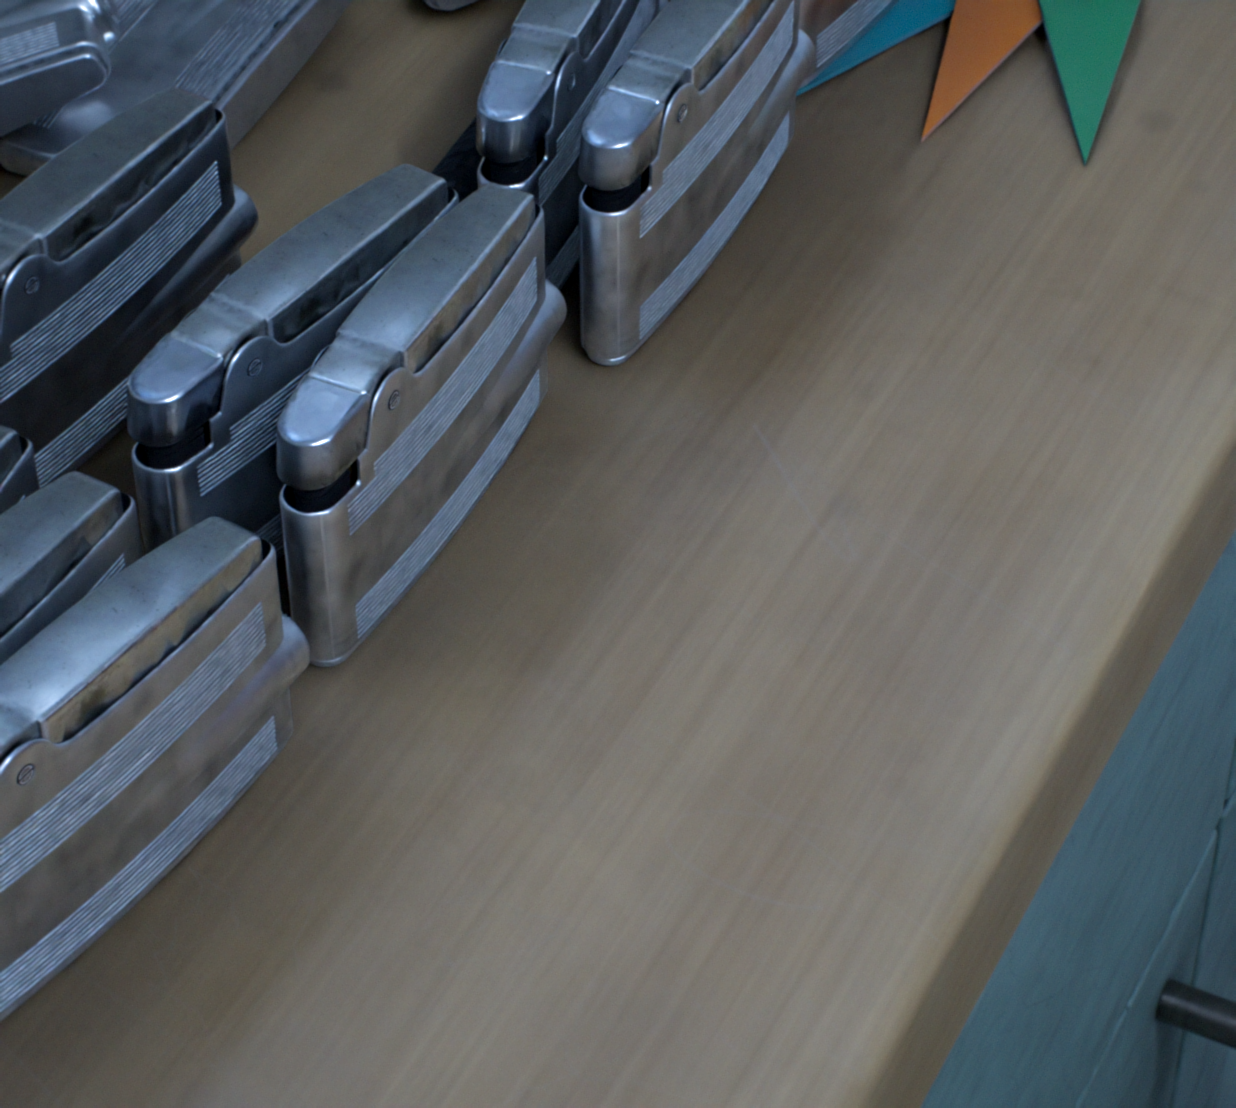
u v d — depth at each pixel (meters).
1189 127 0.541
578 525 0.473
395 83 0.552
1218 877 0.732
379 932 0.418
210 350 0.435
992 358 0.499
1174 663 0.595
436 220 0.466
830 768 0.438
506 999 0.410
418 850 0.428
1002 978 0.541
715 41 0.485
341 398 0.428
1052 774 0.441
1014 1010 0.560
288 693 0.434
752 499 0.476
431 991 0.411
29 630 0.408
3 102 0.514
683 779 0.436
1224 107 0.545
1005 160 0.535
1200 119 0.543
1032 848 0.445
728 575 0.465
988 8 0.561
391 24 0.565
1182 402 0.491
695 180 0.494
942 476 0.480
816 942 0.416
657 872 0.425
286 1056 0.403
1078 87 0.546
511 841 0.429
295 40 0.545
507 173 0.482
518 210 0.459
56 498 0.416
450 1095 0.399
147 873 0.418
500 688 0.449
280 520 0.461
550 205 0.493
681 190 0.491
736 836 0.429
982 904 0.426
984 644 0.454
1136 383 0.495
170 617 0.399
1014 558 0.467
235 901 0.422
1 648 0.404
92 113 0.528
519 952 0.415
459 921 0.419
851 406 0.491
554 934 0.417
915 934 0.417
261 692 0.423
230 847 0.428
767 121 0.514
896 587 0.463
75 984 0.412
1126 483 0.478
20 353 0.457
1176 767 0.633
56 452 0.473
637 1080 0.400
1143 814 0.616
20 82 0.513
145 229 0.472
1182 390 0.493
